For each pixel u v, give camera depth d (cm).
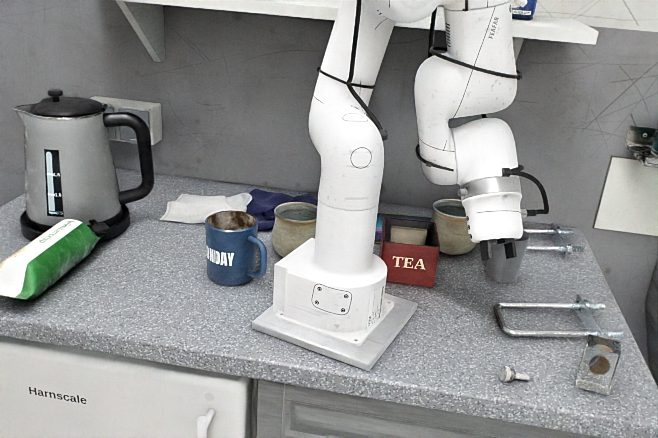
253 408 93.0
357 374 78.8
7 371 89.7
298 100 127.9
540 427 79.1
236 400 84.7
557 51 115.9
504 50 74.8
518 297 99.6
